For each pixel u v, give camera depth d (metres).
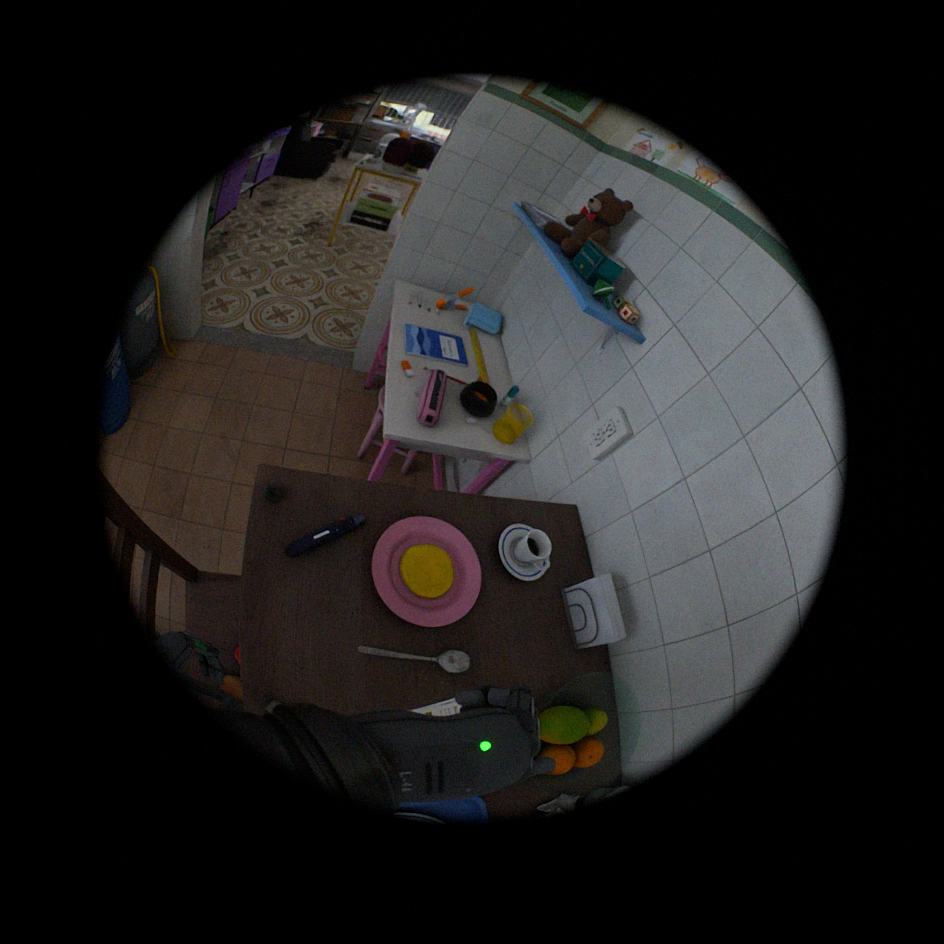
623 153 0.764
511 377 1.251
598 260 0.689
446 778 0.088
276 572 0.461
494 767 0.099
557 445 0.961
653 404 0.681
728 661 0.390
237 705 0.071
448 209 1.099
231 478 1.155
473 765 0.096
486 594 0.609
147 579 0.352
